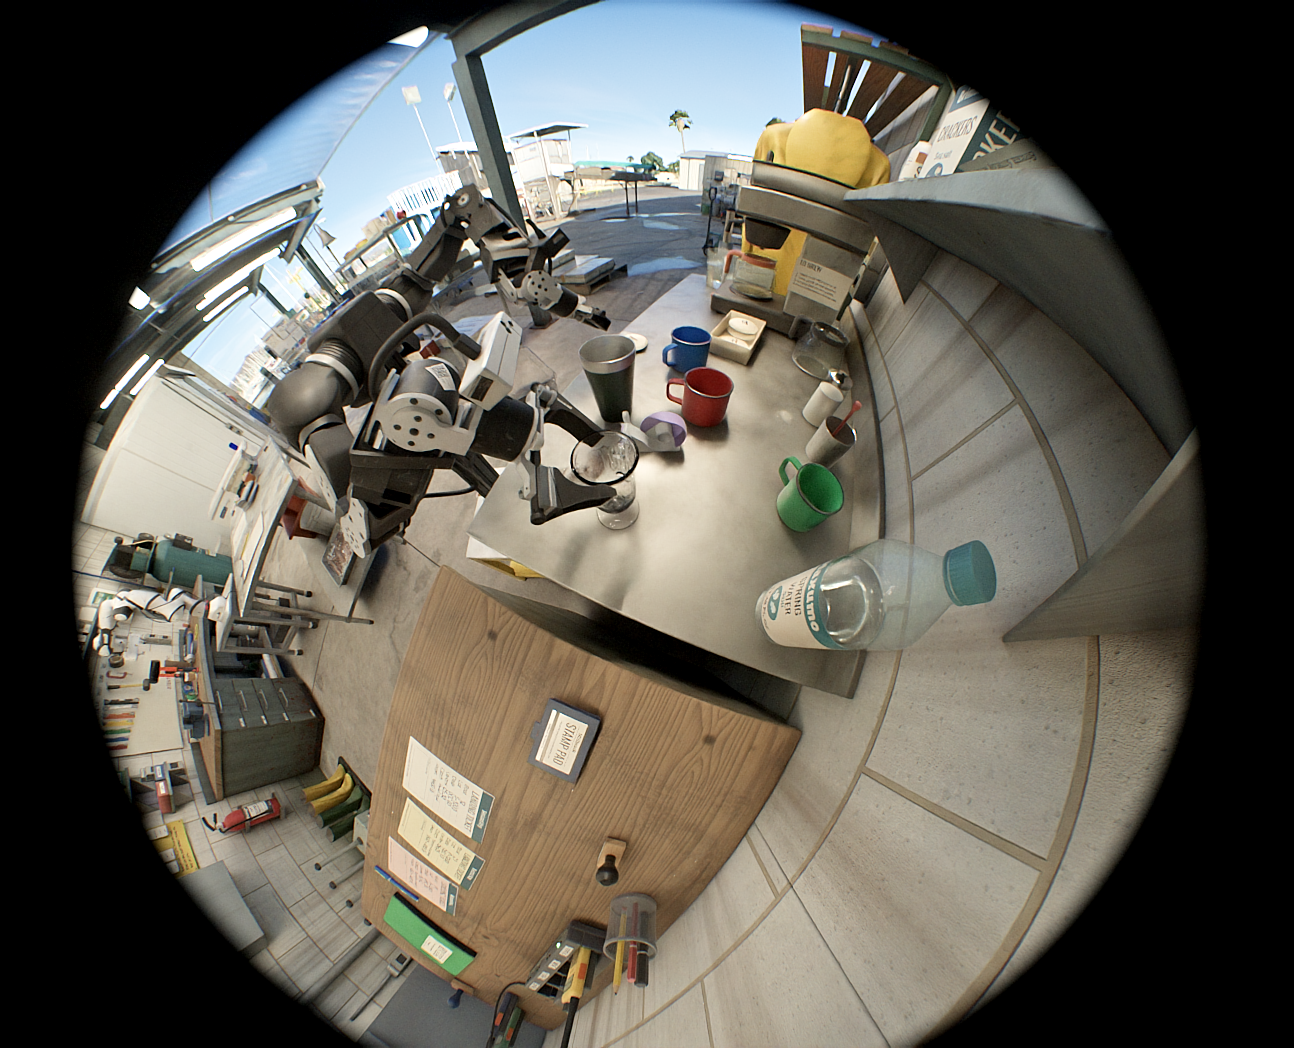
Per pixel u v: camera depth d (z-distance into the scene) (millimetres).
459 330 1546
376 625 1221
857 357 482
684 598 379
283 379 114
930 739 123
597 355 377
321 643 1167
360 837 560
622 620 1227
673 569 392
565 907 212
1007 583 102
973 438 155
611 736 326
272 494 535
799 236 495
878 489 339
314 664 1112
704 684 562
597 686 347
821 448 397
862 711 229
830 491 360
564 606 1251
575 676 352
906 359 291
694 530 408
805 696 364
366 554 221
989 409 127
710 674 900
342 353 169
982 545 82
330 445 178
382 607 1256
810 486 395
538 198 4288
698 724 327
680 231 3539
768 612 318
